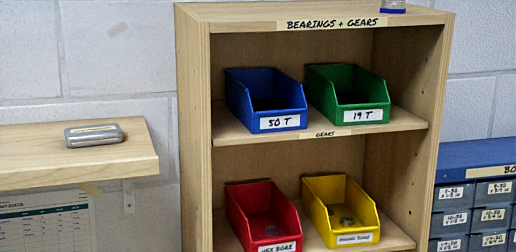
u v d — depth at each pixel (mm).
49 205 1210
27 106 1141
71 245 1250
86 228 1248
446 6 1330
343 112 1058
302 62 1263
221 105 1184
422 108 1120
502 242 1387
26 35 1100
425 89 1105
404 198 1214
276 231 1188
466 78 1408
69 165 913
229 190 1220
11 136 1072
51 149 1011
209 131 969
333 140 1346
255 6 1111
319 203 1175
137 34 1155
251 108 1005
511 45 1411
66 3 1102
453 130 1443
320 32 1253
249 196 1263
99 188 1234
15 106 1136
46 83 1136
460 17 1349
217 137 998
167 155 1251
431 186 1135
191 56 992
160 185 1271
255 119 1009
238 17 964
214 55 1203
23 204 1194
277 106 1172
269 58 1239
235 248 1142
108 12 1127
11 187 896
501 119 1472
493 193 1334
